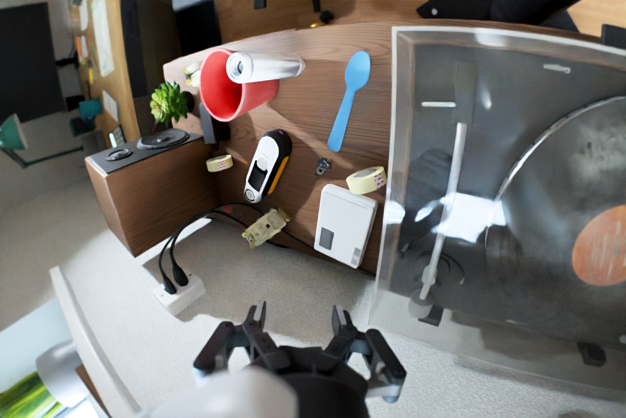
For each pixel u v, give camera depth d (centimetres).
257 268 54.3
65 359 30.7
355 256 42.1
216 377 5.8
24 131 88.1
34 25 66.0
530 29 18.7
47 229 70.4
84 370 28.9
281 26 108.4
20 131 64.1
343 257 43.7
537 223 19.4
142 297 45.7
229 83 40.8
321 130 39.6
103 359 27.8
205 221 73.1
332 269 52.8
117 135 86.4
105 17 63.5
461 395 25.4
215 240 64.3
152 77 146.9
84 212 81.9
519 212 20.3
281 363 13.3
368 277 49.7
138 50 72.0
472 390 25.6
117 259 56.8
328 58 34.0
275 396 5.3
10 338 32.0
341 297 45.6
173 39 150.0
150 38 137.0
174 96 49.0
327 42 33.0
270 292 47.8
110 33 66.0
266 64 28.4
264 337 16.2
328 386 9.9
